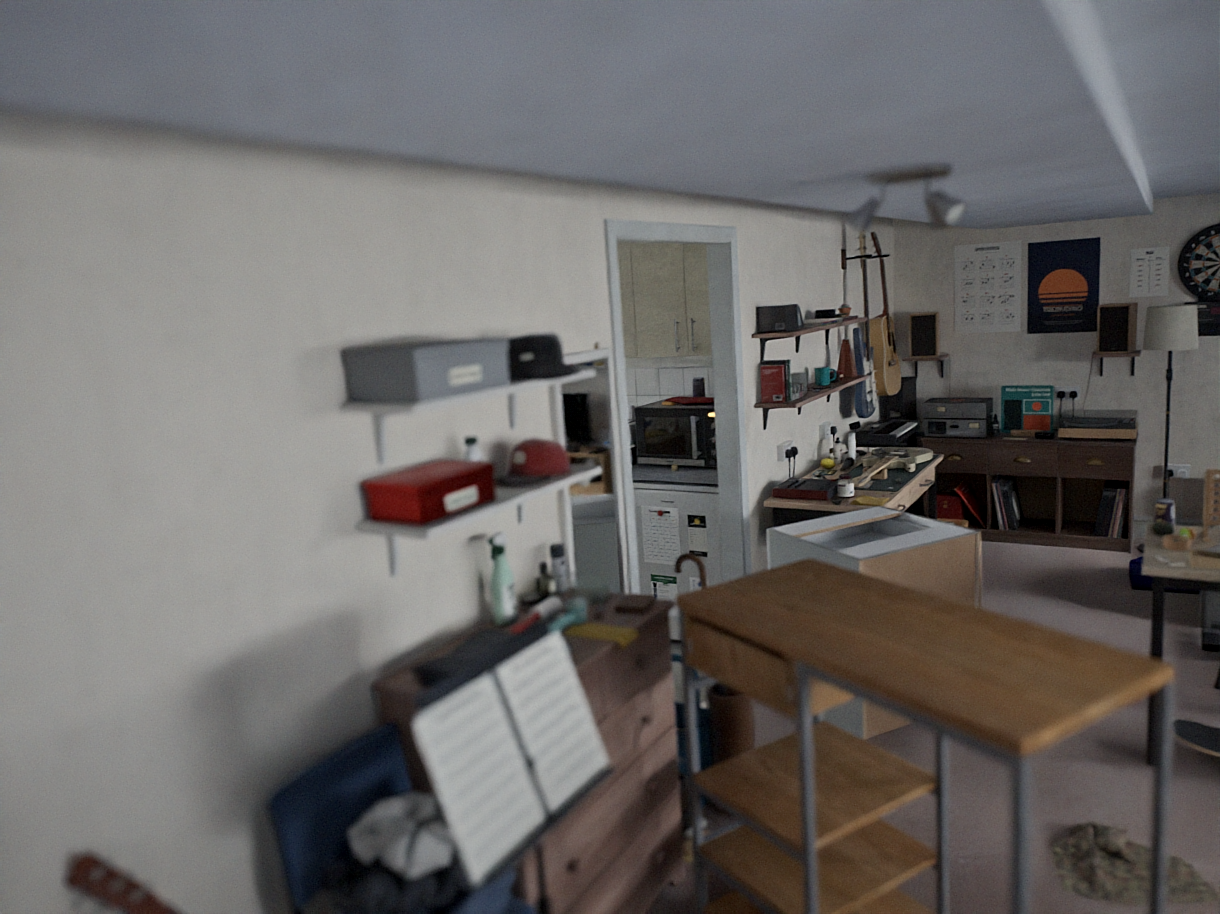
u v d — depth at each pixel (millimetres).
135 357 1720
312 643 2102
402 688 2197
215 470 1871
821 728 2726
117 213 1682
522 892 2120
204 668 1865
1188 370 5617
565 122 1283
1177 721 3321
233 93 985
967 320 6224
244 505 1934
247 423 1935
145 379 1738
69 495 1624
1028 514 6222
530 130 1325
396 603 2329
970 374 6282
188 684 1835
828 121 1428
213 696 1885
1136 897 2594
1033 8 874
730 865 2463
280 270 1995
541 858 1748
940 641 2039
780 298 4567
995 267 6073
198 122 1116
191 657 1839
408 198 2322
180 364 1799
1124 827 2919
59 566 1613
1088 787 3155
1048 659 1907
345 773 2072
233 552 1915
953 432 6006
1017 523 5990
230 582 1911
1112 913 2540
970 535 3497
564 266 2929
